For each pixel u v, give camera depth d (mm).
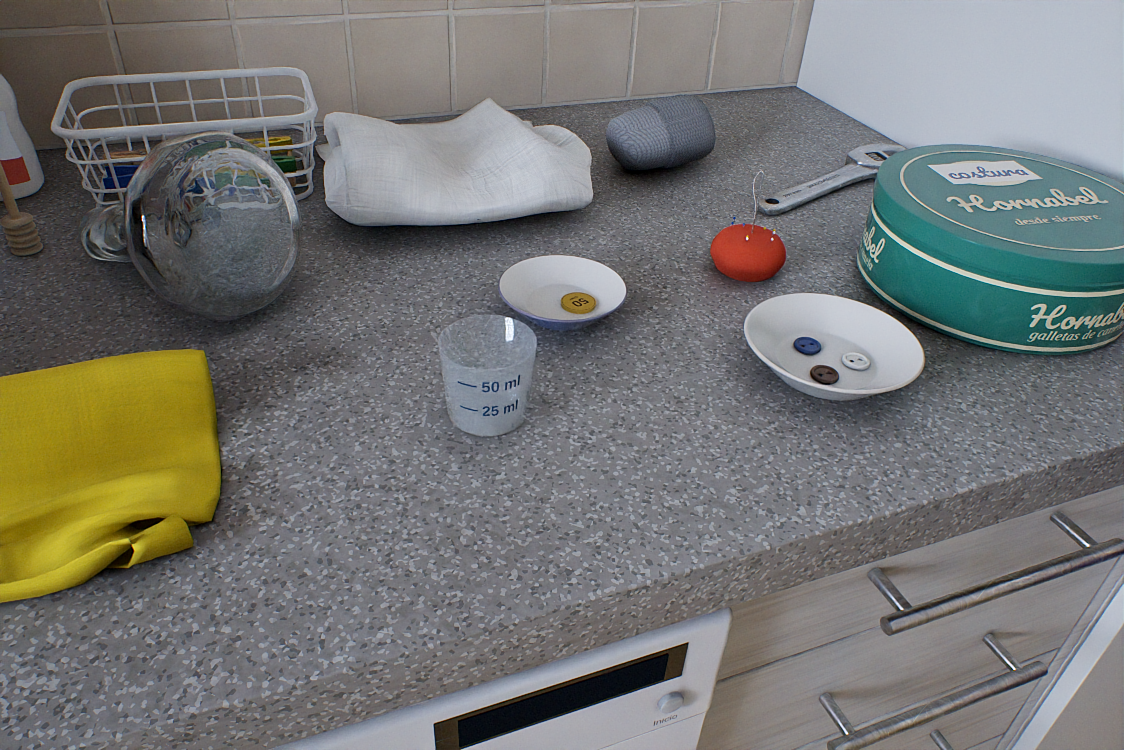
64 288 570
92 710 327
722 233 625
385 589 380
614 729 493
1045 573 550
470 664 376
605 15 875
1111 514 637
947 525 466
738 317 581
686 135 745
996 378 537
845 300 559
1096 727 885
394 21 802
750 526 423
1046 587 671
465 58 847
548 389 505
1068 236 543
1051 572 551
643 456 461
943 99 806
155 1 722
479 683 387
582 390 506
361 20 791
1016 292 534
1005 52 733
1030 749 854
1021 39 717
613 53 902
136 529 395
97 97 748
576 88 910
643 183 756
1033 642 731
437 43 829
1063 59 684
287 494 425
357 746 408
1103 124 663
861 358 530
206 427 458
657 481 446
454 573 390
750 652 551
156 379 440
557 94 906
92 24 715
